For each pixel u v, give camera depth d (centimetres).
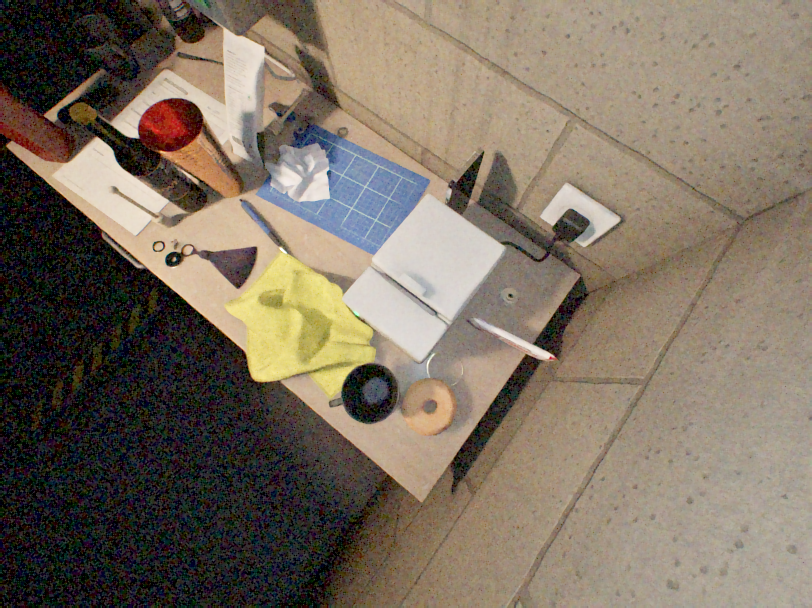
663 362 27.6
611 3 24.6
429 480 48.1
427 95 44.9
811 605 11.5
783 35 20.5
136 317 139.6
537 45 30.4
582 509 24.4
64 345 141.1
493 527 33.9
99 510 131.1
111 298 146.0
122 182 57.8
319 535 130.3
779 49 21.1
